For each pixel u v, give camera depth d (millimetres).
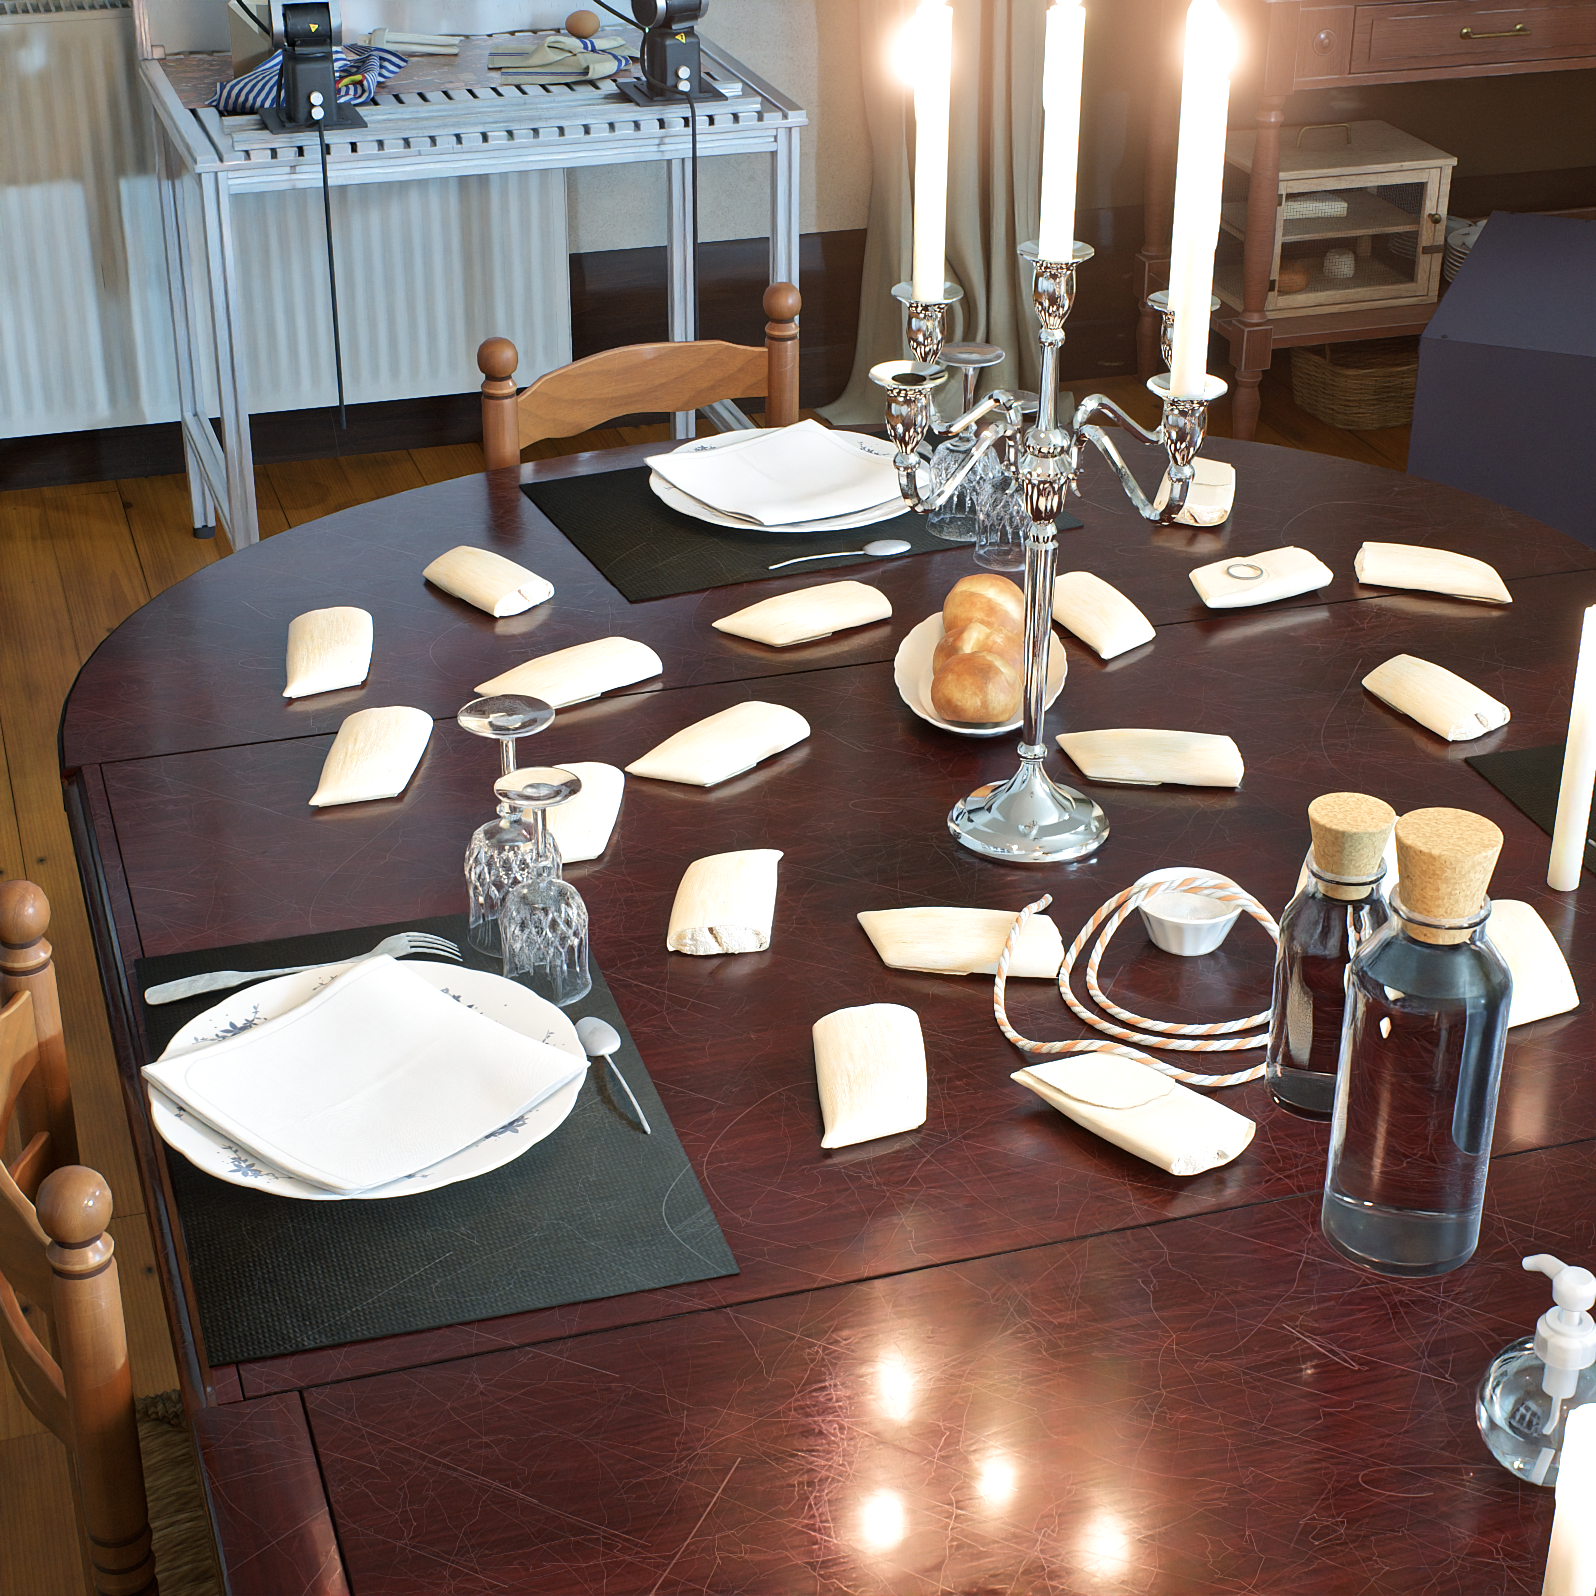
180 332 4435
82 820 2127
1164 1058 1831
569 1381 1540
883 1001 1891
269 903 2003
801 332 5106
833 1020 1833
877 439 2770
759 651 2388
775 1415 1516
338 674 2312
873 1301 1604
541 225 4735
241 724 2258
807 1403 1525
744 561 2556
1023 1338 1575
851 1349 1566
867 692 2318
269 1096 1747
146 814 2121
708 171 4932
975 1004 1888
